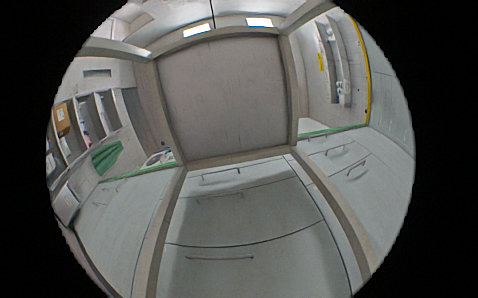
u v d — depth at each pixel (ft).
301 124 4.810
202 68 0.863
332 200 0.565
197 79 0.922
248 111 1.128
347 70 2.144
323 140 1.700
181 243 0.801
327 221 0.633
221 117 1.153
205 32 0.574
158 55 0.641
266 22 3.583
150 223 1.017
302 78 6.046
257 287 0.387
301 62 5.313
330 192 0.600
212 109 1.102
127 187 1.838
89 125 2.165
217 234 0.863
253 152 1.319
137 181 1.969
